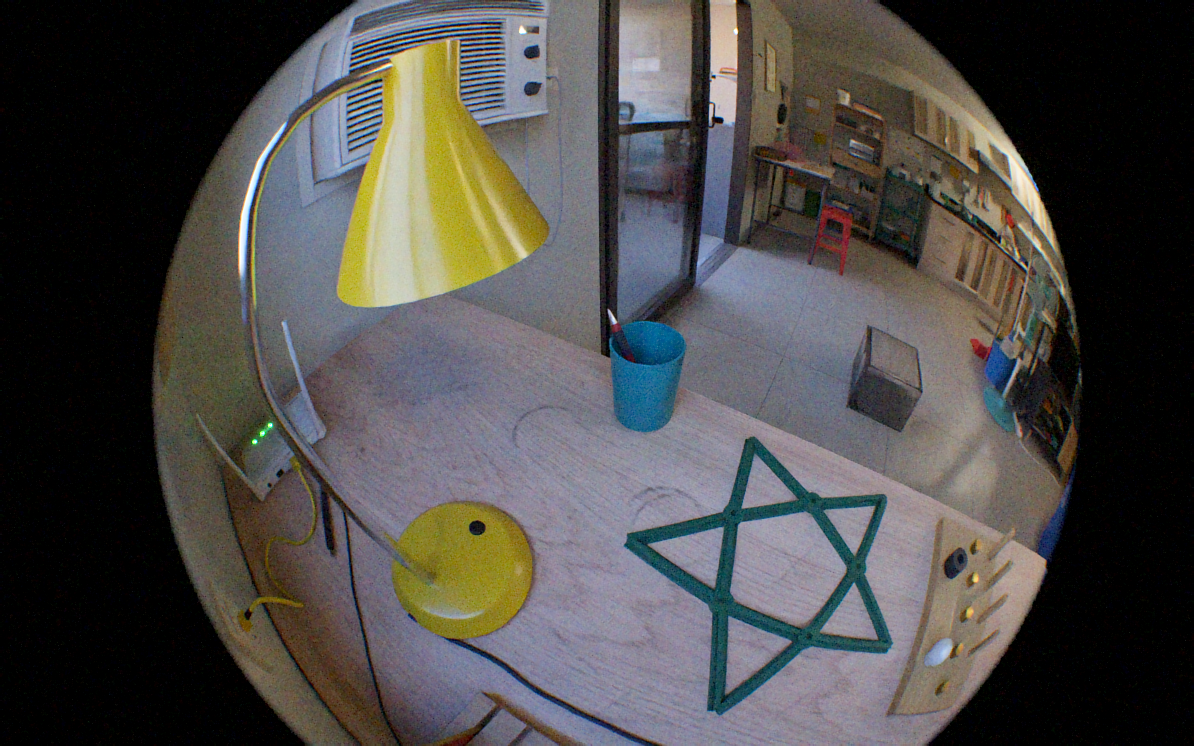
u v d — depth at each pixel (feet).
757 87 6.578
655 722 0.753
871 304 7.417
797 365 5.723
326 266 1.721
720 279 7.684
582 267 4.076
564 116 2.838
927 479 4.014
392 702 0.692
